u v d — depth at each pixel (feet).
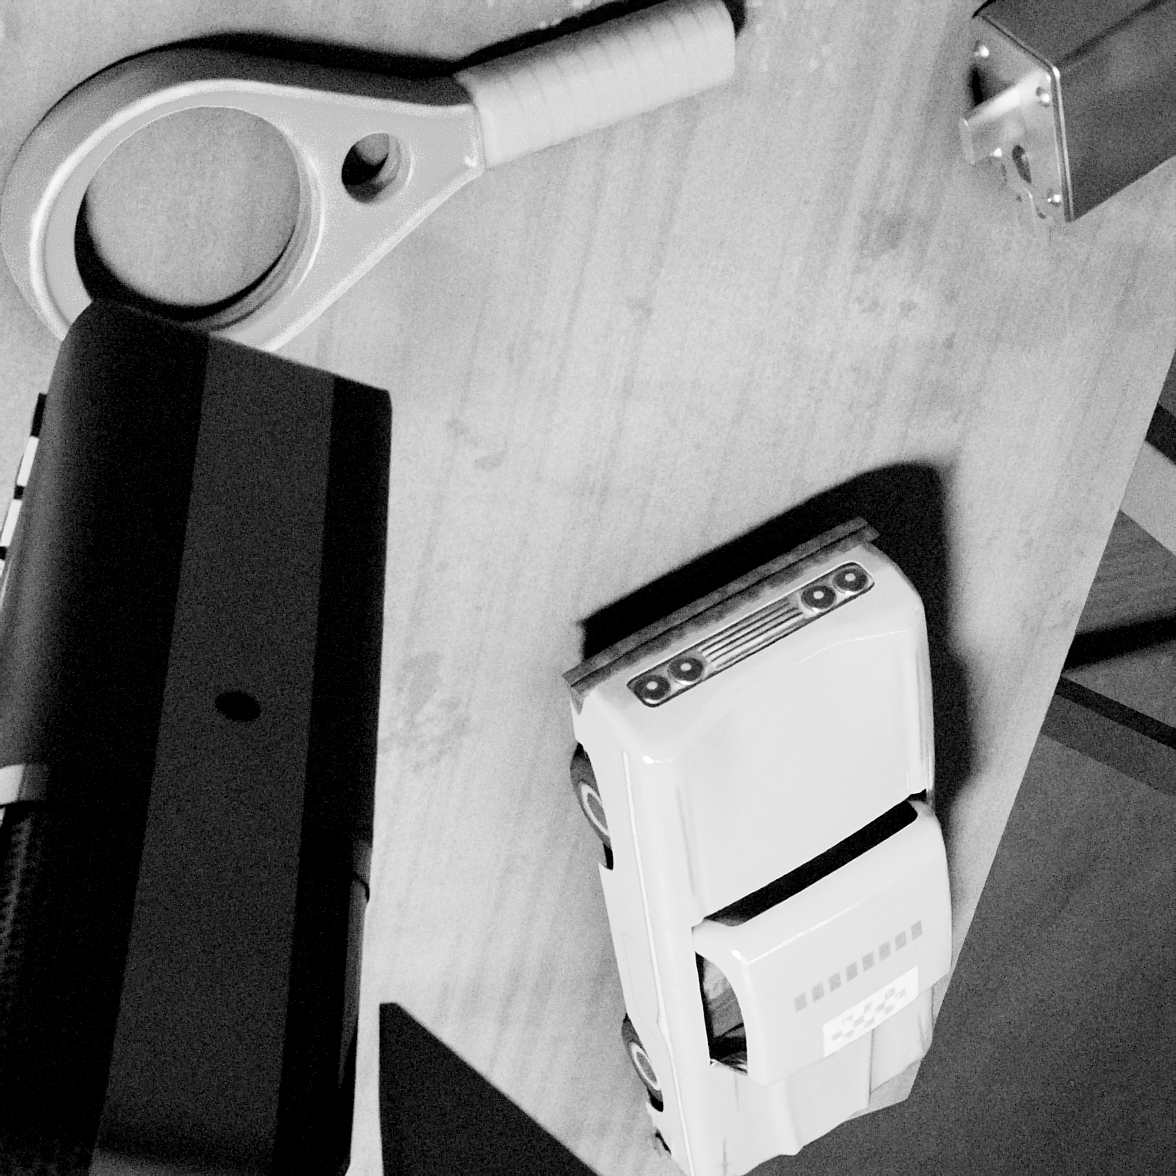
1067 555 2.535
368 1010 2.278
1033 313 2.286
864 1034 2.526
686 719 2.083
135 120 1.599
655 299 1.993
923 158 2.087
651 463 2.094
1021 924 7.806
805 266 2.074
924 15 1.999
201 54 1.627
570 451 2.031
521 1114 0.684
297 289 1.740
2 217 1.617
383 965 2.254
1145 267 2.347
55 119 1.594
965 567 2.441
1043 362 2.334
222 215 1.716
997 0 2.029
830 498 2.259
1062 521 2.496
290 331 1.748
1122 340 2.389
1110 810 7.739
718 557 2.212
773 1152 2.579
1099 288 2.323
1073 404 2.399
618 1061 2.563
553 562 2.091
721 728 2.107
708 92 1.909
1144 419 2.483
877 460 2.269
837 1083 2.557
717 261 2.011
